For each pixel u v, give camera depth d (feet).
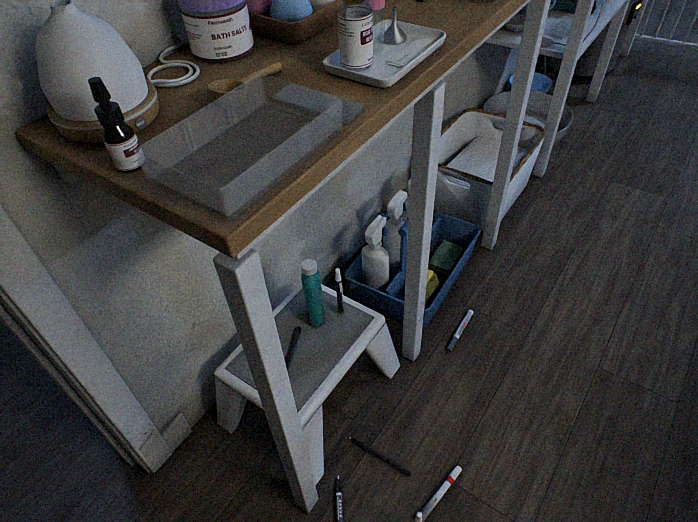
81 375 2.804
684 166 5.962
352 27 2.113
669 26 8.556
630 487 3.535
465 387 4.106
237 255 1.764
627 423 3.849
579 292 4.733
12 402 4.188
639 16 7.471
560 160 6.146
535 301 4.681
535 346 4.347
